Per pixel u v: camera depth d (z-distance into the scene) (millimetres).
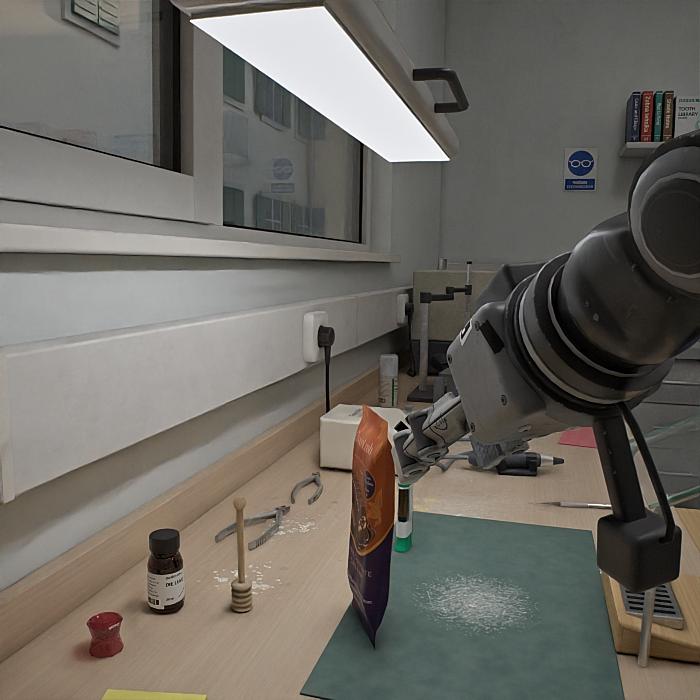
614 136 2636
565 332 276
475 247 2841
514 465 1033
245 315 878
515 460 1030
